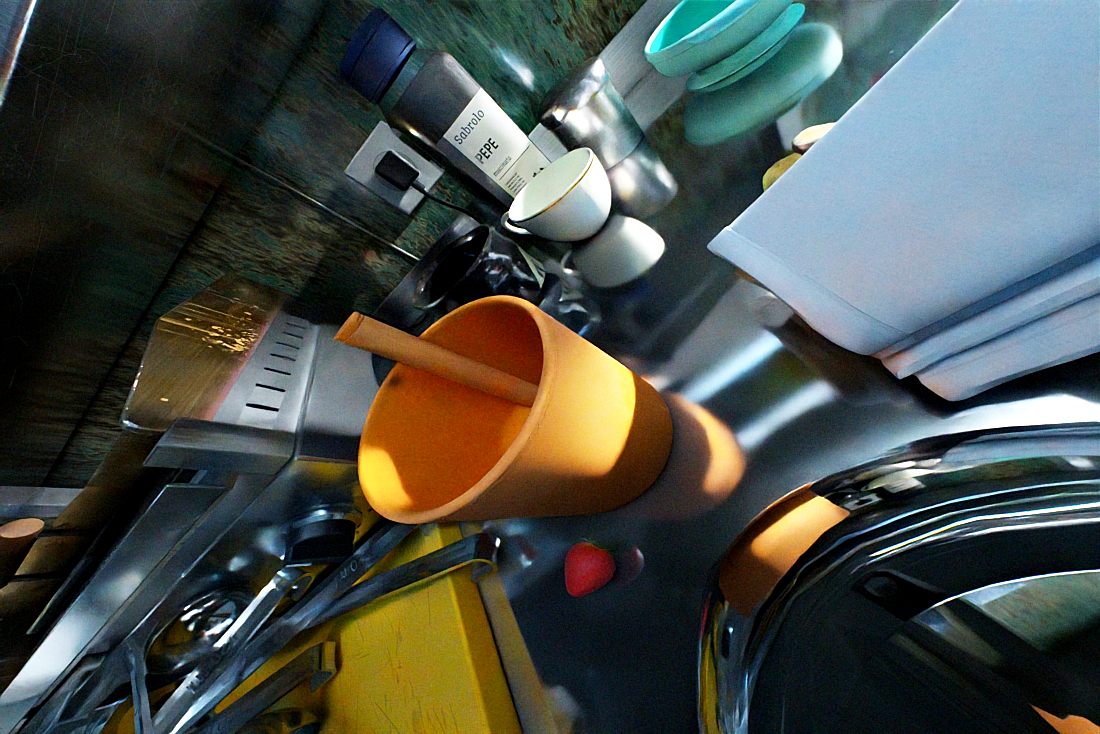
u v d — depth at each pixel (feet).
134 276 0.990
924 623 0.168
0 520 1.414
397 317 1.697
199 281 1.342
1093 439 0.171
